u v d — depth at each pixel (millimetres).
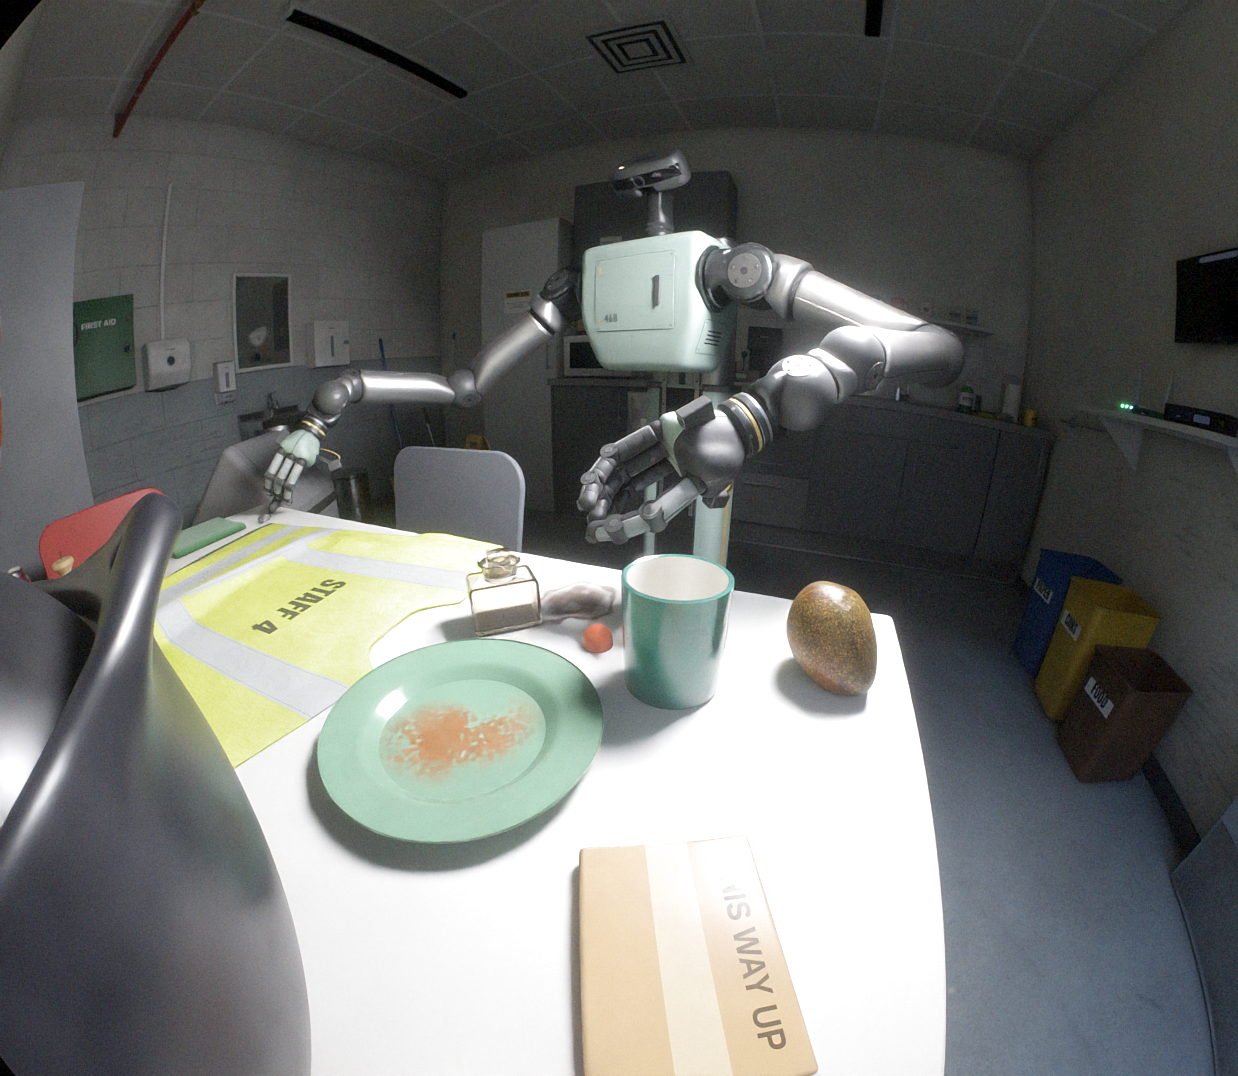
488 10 1036
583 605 475
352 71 1210
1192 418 686
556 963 158
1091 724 952
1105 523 1403
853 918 177
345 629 398
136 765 53
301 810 210
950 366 561
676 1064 109
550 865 209
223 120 1116
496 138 2313
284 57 891
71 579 88
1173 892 500
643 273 804
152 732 64
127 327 1117
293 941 89
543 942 168
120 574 65
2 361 336
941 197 2016
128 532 74
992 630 1792
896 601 2060
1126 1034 264
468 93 1643
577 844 223
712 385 1008
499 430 3022
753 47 1368
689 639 303
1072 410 1689
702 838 230
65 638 60
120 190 804
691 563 362
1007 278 2062
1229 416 540
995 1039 402
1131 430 1157
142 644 64
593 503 401
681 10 1132
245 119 1212
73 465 664
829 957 159
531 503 3198
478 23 1113
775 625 450
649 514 394
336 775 224
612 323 884
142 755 56
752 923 169
